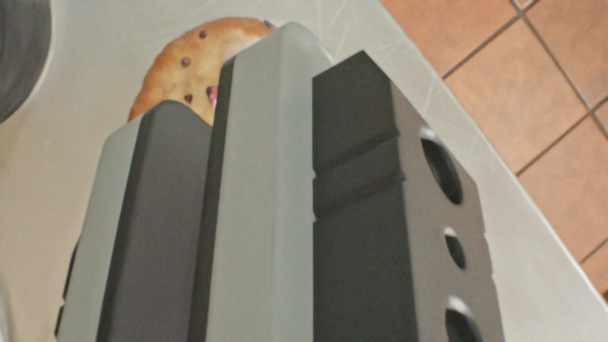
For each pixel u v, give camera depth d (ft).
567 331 1.210
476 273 0.180
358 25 1.086
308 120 0.194
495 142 4.110
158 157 0.218
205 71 1.026
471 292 0.171
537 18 3.975
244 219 0.166
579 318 1.206
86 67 1.077
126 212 0.200
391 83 0.186
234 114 0.195
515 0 3.947
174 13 1.068
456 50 3.995
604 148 4.152
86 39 1.069
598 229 4.256
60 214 1.122
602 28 4.005
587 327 1.211
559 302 1.197
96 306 0.183
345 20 1.084
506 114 4.079
